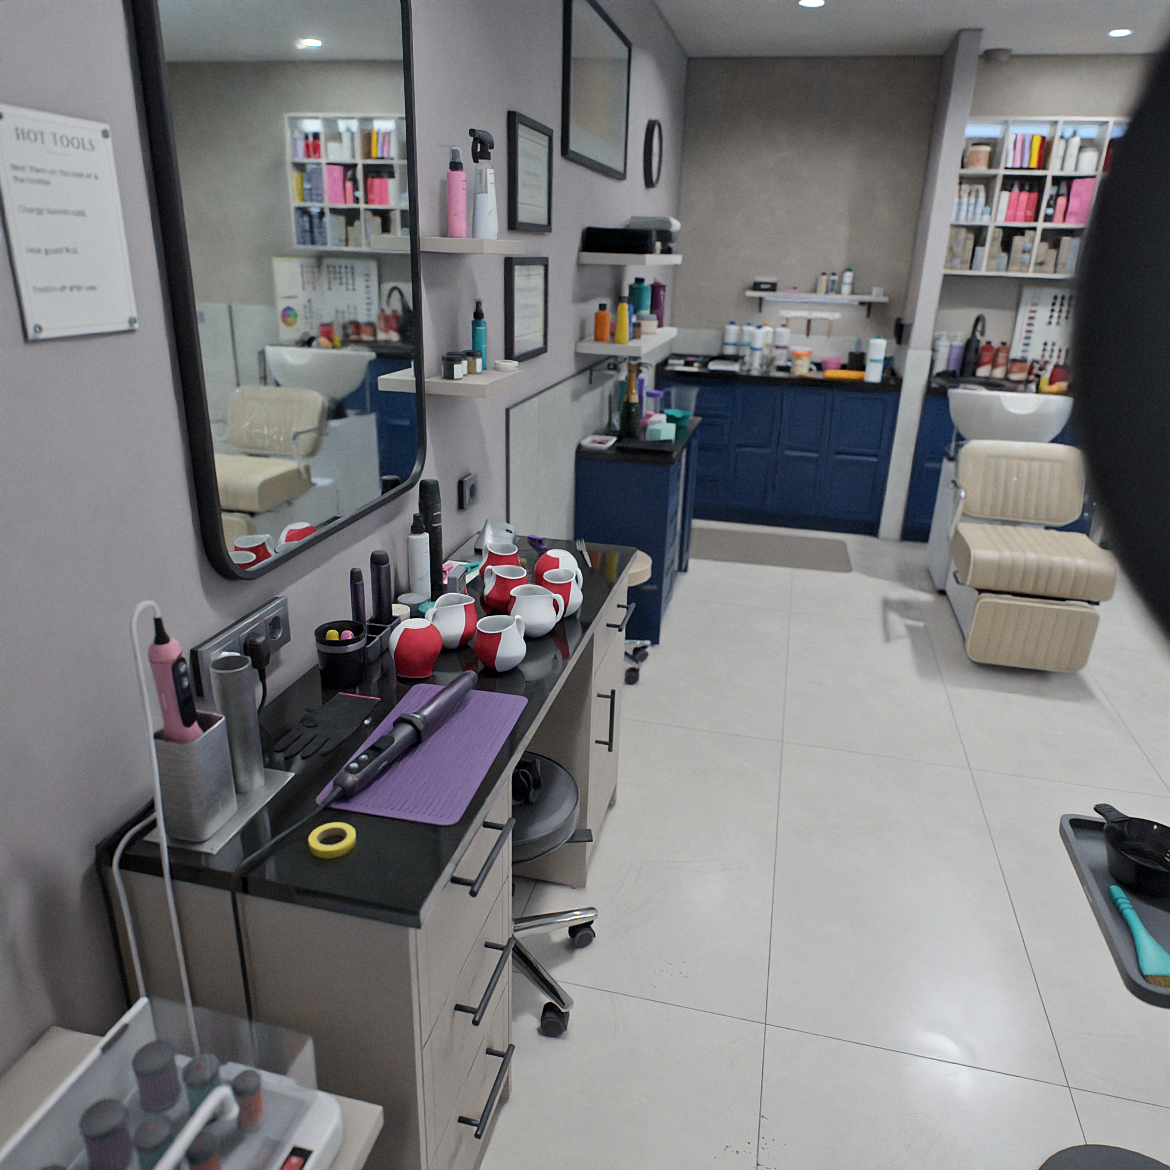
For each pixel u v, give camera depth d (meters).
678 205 5.336
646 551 3.509
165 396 1.179
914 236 5.107
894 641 3.786
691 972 2.007
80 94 0.991
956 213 4.806
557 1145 1.609
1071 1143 1.647
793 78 4.972
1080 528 4.856
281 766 1.307
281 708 1.468
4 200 0.908
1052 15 3.946
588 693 2.044
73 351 1.022
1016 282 5.061
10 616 0.978
